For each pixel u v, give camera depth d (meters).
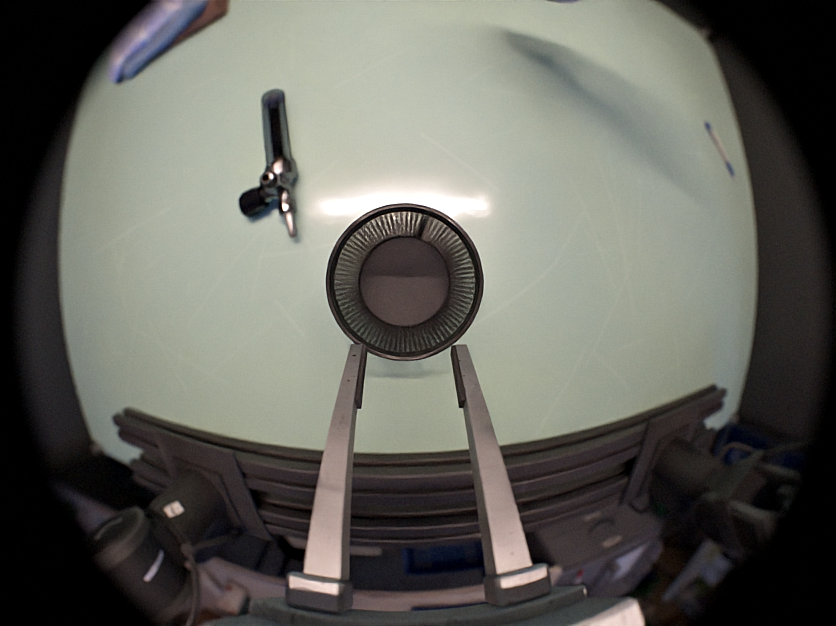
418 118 0.223
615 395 0.270
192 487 0.170
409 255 0.231
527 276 0.247
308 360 0.241
